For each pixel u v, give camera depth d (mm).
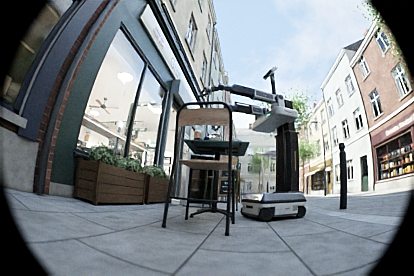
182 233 952
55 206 850
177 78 4296
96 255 415
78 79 1501
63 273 238
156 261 492
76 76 1466
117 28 2001
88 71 1629
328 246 589
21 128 860
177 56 4167
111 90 4690
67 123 1414
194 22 5849
